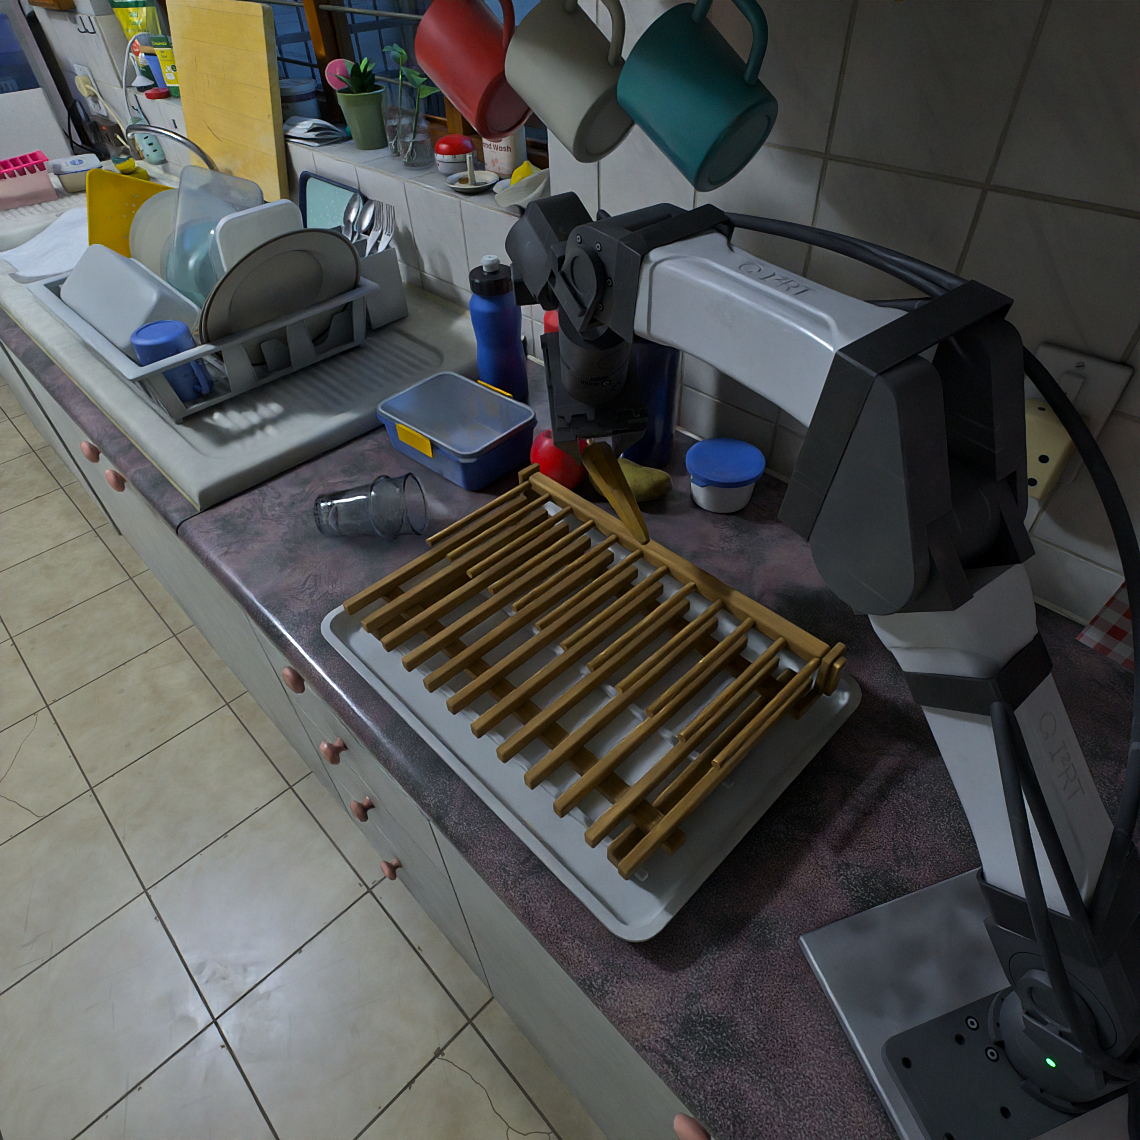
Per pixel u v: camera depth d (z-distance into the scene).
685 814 0.538
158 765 1.687
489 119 0.669
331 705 0.706
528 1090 1.206
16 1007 1.325
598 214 0.590
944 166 0.617
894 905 0.528
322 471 0.972
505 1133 1.166
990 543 0.358
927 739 0.640
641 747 0.640
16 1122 1.199
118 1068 1.250
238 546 0.865
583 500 0.777
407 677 0.707
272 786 1.637
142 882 1.486
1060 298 0.605
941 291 0.358
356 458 0.991
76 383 1.173
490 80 0.634
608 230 0.436
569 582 0.718
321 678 0.718
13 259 1.563
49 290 1.190
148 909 1.446
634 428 0.632
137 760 1.699
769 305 0.365
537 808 0.601
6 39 2.844
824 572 0.377
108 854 1.533
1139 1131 0.398
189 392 1.057
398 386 1.095
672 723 0.657
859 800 0.601
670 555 0.709
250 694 1.828
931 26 0.574
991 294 0.335
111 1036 1.286
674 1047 0.479
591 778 0.560
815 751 0.611
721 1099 0.457
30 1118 1.203
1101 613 0.425
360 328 1.164
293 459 0.979
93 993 1.338
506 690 0.641
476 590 0.725
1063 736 0.359
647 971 0.512
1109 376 0.600
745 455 0.870
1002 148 0.581
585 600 0.699
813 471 0.353
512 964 0.894
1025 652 0.350
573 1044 0.867
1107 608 0.421
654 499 0.902
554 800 0.606
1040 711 0.354
